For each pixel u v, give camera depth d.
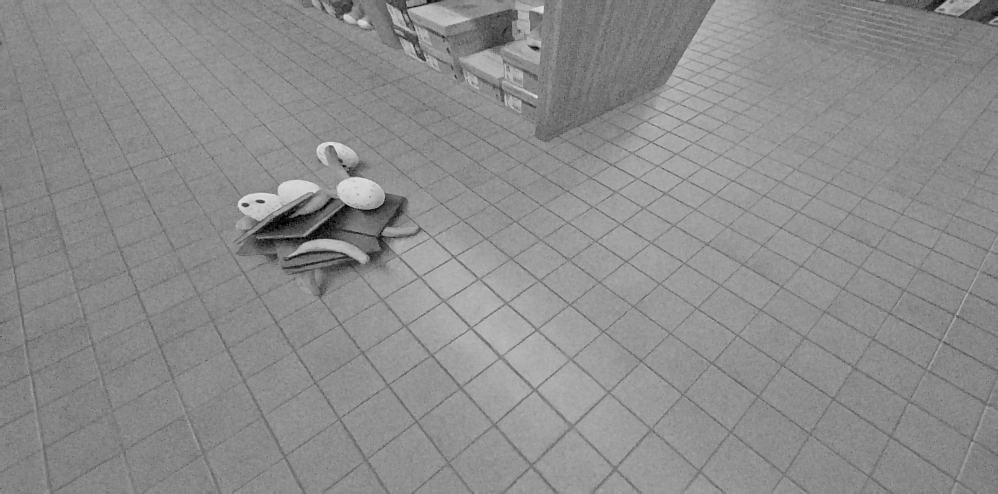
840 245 0.615
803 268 0.585
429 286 0.563
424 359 0.488
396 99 0.919
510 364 0.484
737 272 0.579
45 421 0.437
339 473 0.404
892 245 0.616
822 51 1.105
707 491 0.394
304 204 0.522
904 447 0.423
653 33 0.679
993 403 0.453
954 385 0.469
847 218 0.656
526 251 0.606
